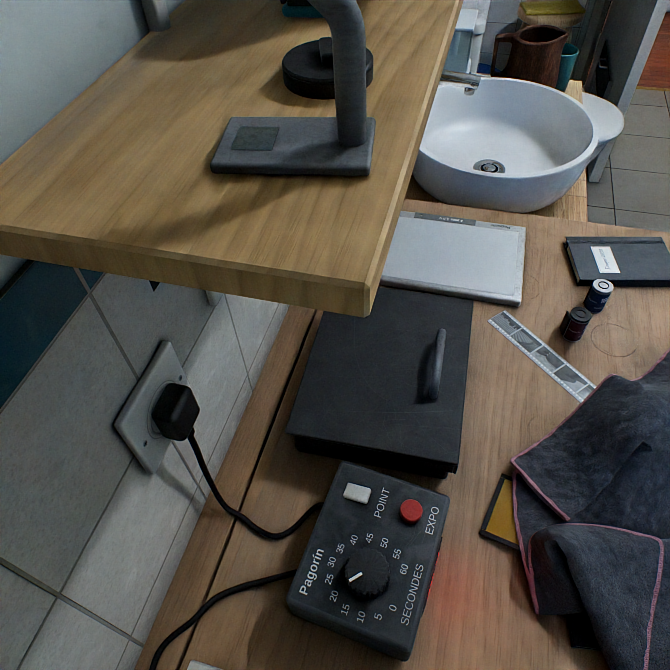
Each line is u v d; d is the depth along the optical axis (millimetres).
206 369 549
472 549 565
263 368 726
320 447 608
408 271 814
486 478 614
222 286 227
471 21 1242
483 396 683
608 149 2217
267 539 581
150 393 431
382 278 807
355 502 546
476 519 585
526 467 595
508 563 555
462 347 664
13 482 314
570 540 513
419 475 620
